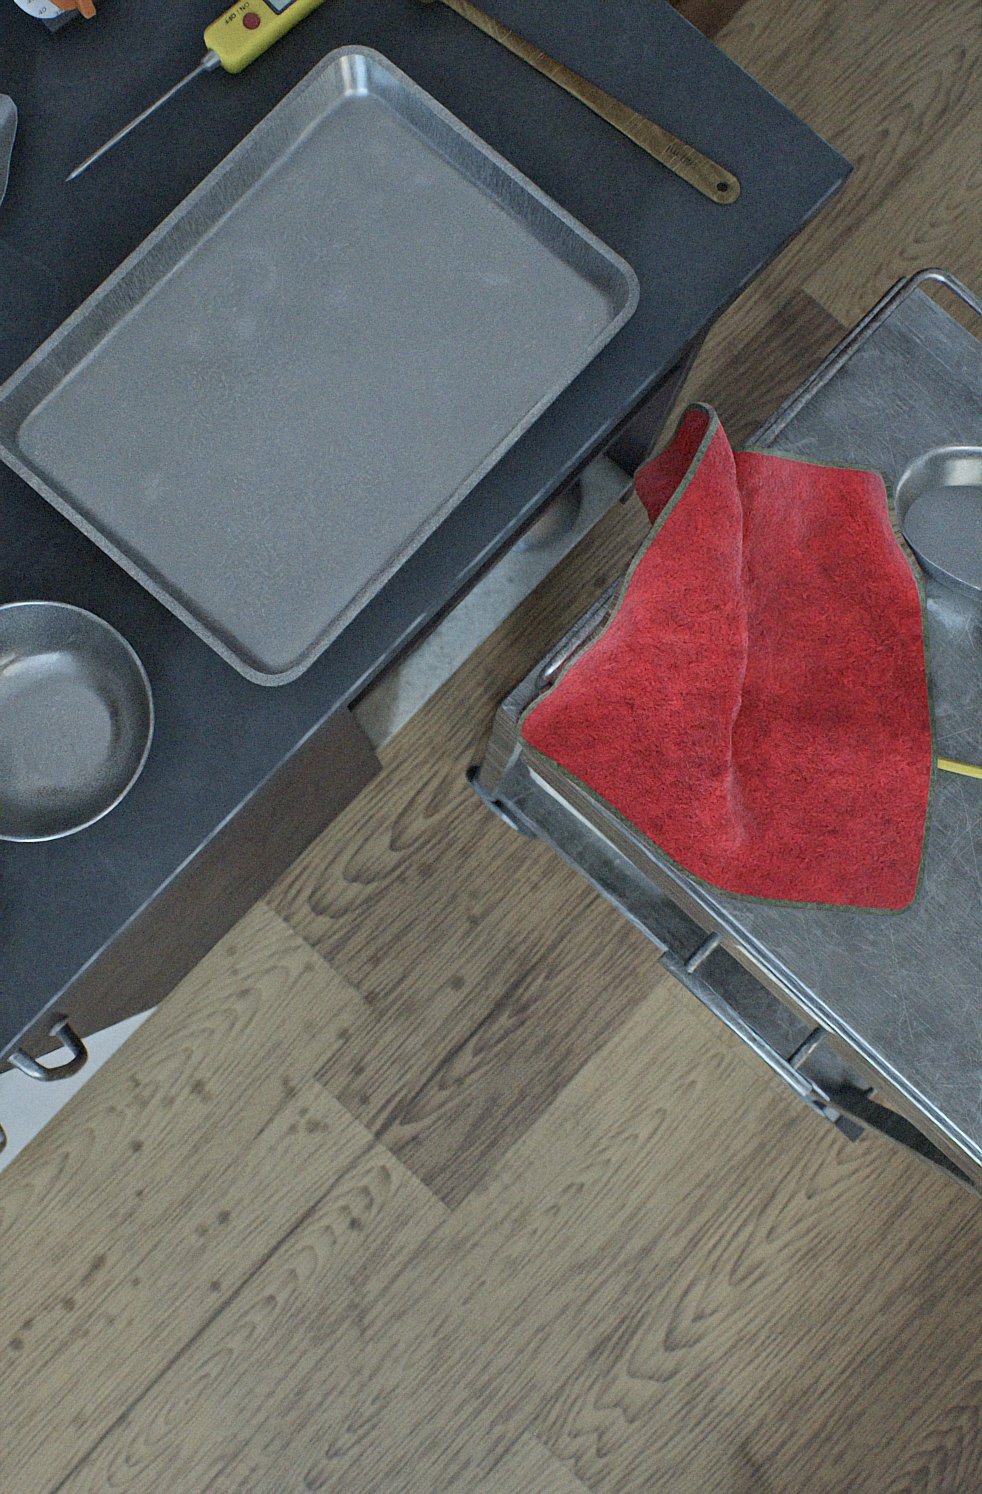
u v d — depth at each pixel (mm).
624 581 790
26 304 852
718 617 800
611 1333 1599
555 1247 1609
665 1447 1585
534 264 863
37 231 858
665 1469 1582
